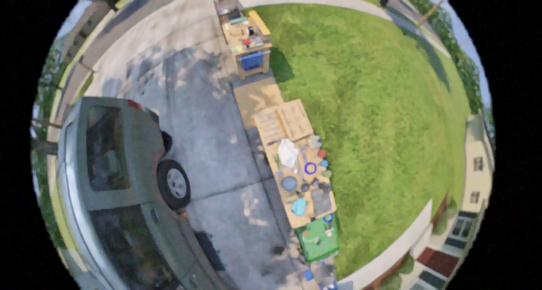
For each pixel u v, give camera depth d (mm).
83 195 358
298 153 1296
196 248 1333
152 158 1241
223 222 1941
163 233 961
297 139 1311
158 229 930
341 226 1917
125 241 980
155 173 1217
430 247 1277
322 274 1587
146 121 1273
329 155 2069
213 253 1778
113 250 859
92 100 563
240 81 2202
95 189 1071
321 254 1341
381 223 1918
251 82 2201
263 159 2061
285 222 1952
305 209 1200
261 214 1966
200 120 2121
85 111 485
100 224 879
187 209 1954
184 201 1600
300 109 1257
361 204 1945
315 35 2351
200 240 1783
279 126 1323
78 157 390
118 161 1014
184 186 1786
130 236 908
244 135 2099
